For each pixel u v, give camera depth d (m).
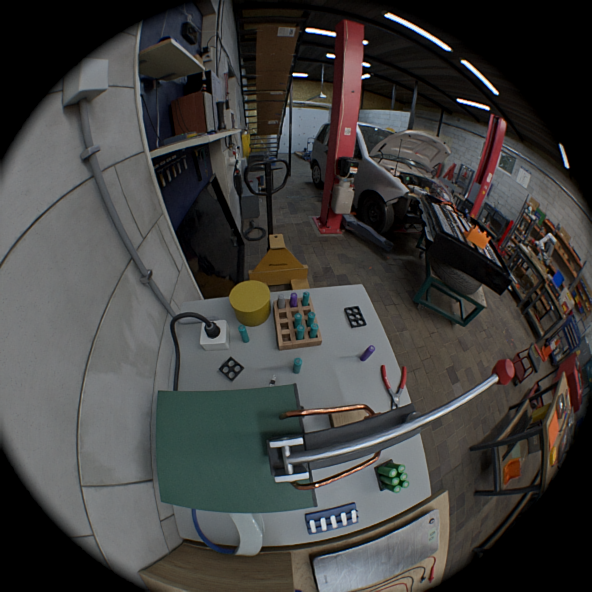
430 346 1.389
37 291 0.091
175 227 0.722
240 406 0.257
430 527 0.132
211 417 0.243
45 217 0.087
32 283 0.082
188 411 0.245
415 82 1.803
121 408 0.224
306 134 6.263
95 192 0.179
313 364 0.461
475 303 1.145
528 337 1.308
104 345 0.222
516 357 1.089
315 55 1.855
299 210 2.815
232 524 0.210
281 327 0.520
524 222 2.059
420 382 1.200
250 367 0.454
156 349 0.393
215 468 0.195
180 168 0.704
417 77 1.517
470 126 2.320
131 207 0.298
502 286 0.855
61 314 0.135
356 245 2.247
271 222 1.483
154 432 0.295
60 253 0.130
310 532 0.198
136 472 0.184
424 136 1.325
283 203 2.987
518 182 1.725
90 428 0.136
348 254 2.122
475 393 0.122
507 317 1.561
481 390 0.120
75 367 0.147
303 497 0.173
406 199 1.824
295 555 0.157
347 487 0.273
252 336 0.508
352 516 0.213
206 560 0.103
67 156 0.084
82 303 0.180
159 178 0.531
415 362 1.307
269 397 0.268
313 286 1.795
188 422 0.234
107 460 0.137
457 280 1.093
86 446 0.112
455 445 0.824
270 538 0.192
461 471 0.660
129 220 0.299
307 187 3.583
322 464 0.153
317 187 3.613
